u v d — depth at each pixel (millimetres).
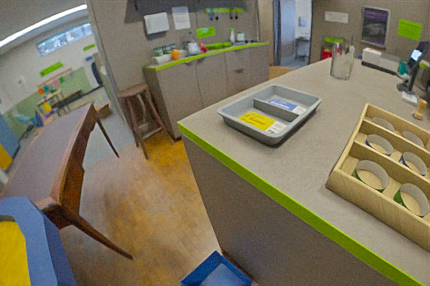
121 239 1083
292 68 4111
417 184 157
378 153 206
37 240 214
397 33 1643
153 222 1198
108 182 1578
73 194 633
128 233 1125
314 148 285
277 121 362
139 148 1988
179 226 1161
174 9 1567
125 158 1865
